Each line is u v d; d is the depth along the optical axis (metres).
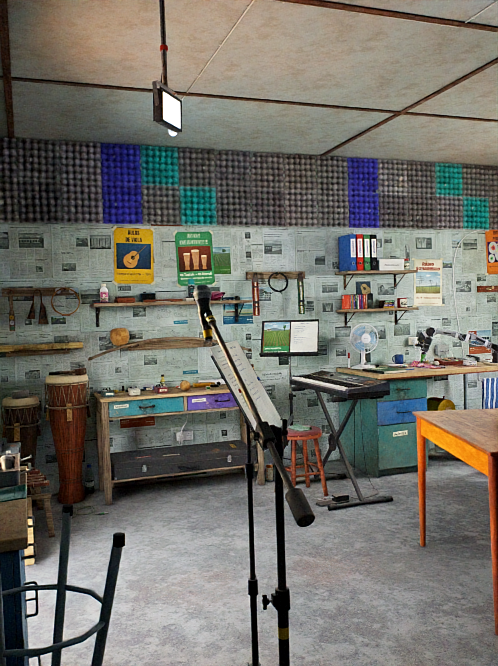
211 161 4.994
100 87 3.561
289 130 4.562
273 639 2.536
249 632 2.598
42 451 4.655
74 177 4.669
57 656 1.347
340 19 2.832
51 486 4.682
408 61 3.344
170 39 2.984
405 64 3.384
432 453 5.631
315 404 5.395
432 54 3.260
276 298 5.253
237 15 2.763
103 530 3.885
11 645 1.495
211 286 5.063
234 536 3.710
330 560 3.313
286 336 5.057
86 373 4.750
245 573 3.183
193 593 2.974
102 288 4.723
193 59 3.228
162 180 4.876
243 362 1.957
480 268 5.939
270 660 2.385
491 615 2.676
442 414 3.345
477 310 5.937
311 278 5.358
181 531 3.823
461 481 4.713
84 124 4.266
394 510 4.092
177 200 4.919
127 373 4.853
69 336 4.702
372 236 5.302
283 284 5.271
